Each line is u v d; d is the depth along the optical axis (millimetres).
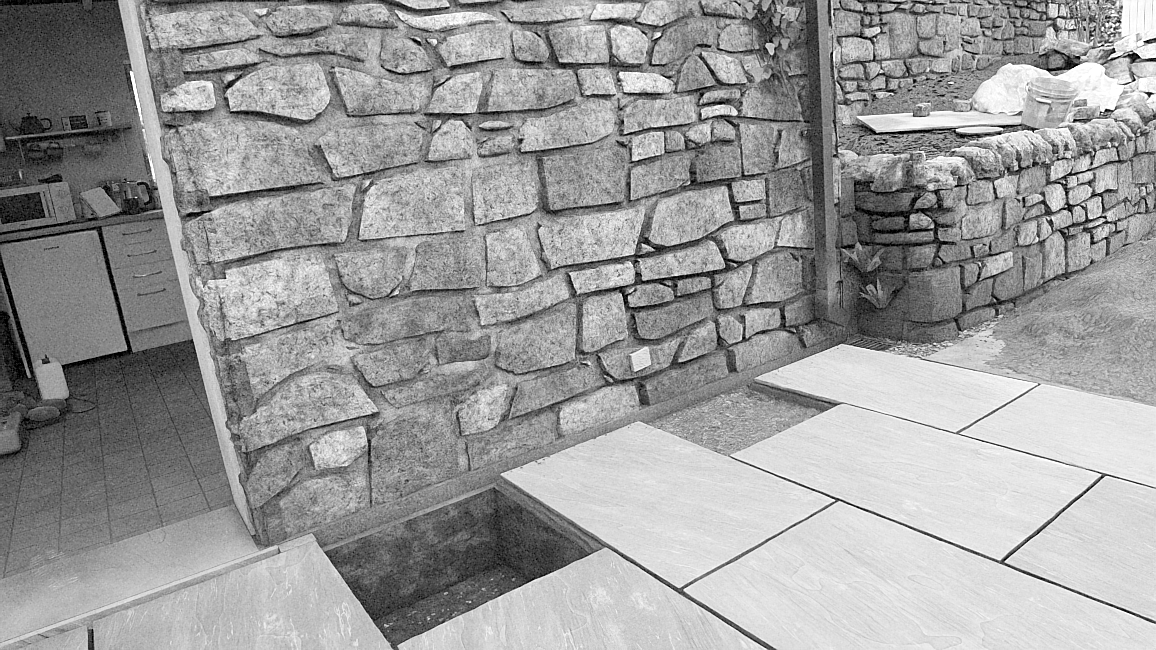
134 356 4772
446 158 2315
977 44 6841
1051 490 1998
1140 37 5898
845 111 5843
